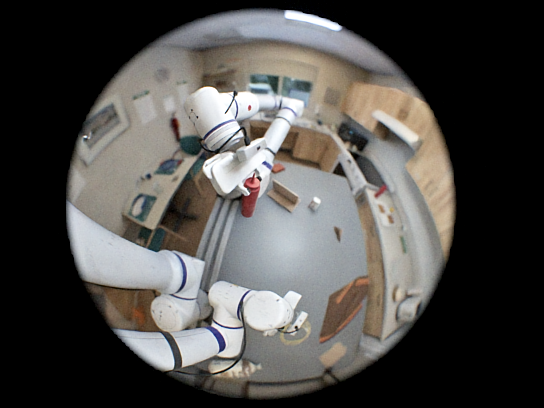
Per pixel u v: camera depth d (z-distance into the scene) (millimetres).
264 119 1741
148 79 428
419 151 312
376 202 807
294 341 345
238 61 1100
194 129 1884
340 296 487
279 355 287
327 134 1722
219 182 240
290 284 563
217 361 210
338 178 1098
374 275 601
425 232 343
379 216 742
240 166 283
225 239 669
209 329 160
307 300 502
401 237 602
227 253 650
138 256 146
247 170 300
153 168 1107
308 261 641
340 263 622
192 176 1348
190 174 1433
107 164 453
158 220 736
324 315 433
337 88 1245
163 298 234
